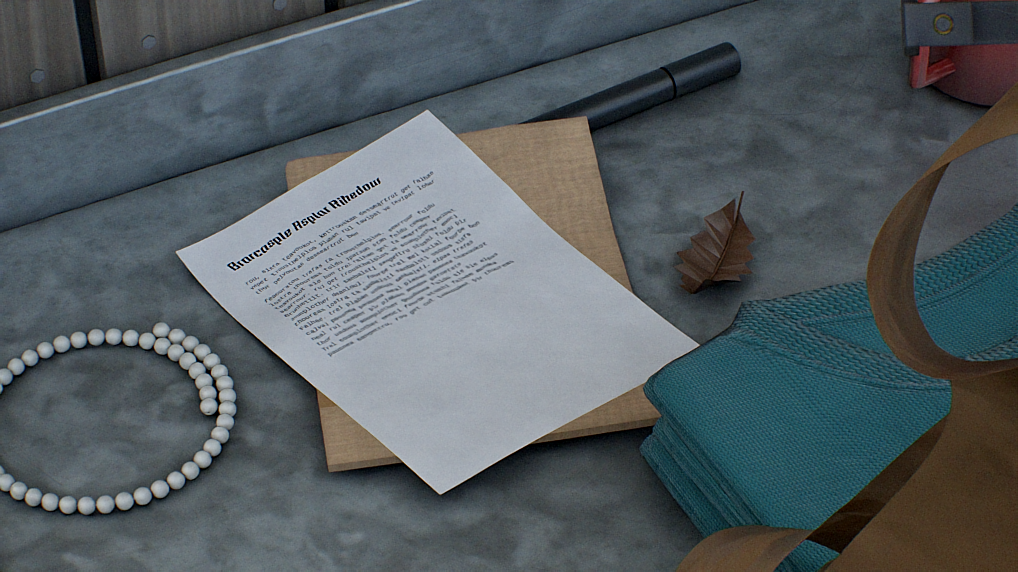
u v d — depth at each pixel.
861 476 0.971
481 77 1.269
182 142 1.208
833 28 1.299
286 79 1.214
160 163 1.209
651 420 1.061
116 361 1.116
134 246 1.177
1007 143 1.222
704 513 1.011
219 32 1.198
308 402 1.093
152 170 1.210
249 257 1.163
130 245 1.177
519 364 1.097
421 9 1.225
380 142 1.206
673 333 1.112
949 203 1.187
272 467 1.063
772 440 0.985
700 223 1.180
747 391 1.009
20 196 1.182
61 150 1.177
